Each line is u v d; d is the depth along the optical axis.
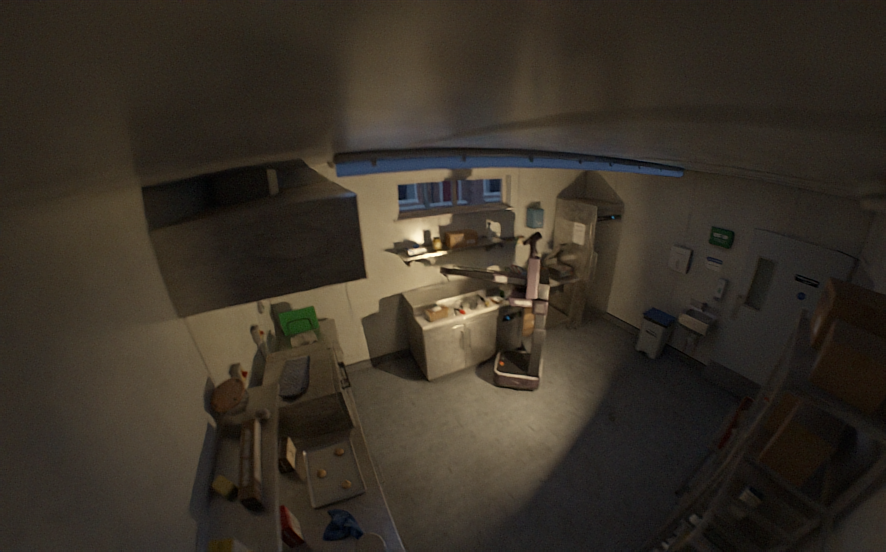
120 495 0.364
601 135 0.535
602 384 3.215
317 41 0.104
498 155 1.350
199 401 0.933
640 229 3.748
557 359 3.739
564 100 0.251
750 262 2.380
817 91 0.086
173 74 0.091
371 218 3.064
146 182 0.617
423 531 1.760
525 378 3.119
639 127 0.366
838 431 0.533
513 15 0.094
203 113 0.169
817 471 0.626
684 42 0.091
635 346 3.855
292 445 1.490
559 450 2.428
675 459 2.102
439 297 3.391
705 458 1.564
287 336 2.757
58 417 0.282
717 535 0.999
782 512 0.792
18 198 0.194
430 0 0.082
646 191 3.525
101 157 0.183
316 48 0.111
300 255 1.143
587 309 4.201
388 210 3.126
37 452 0.212
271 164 1.170
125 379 0.534
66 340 0.354
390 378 3.472
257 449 0.941
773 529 0.565
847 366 0.485
